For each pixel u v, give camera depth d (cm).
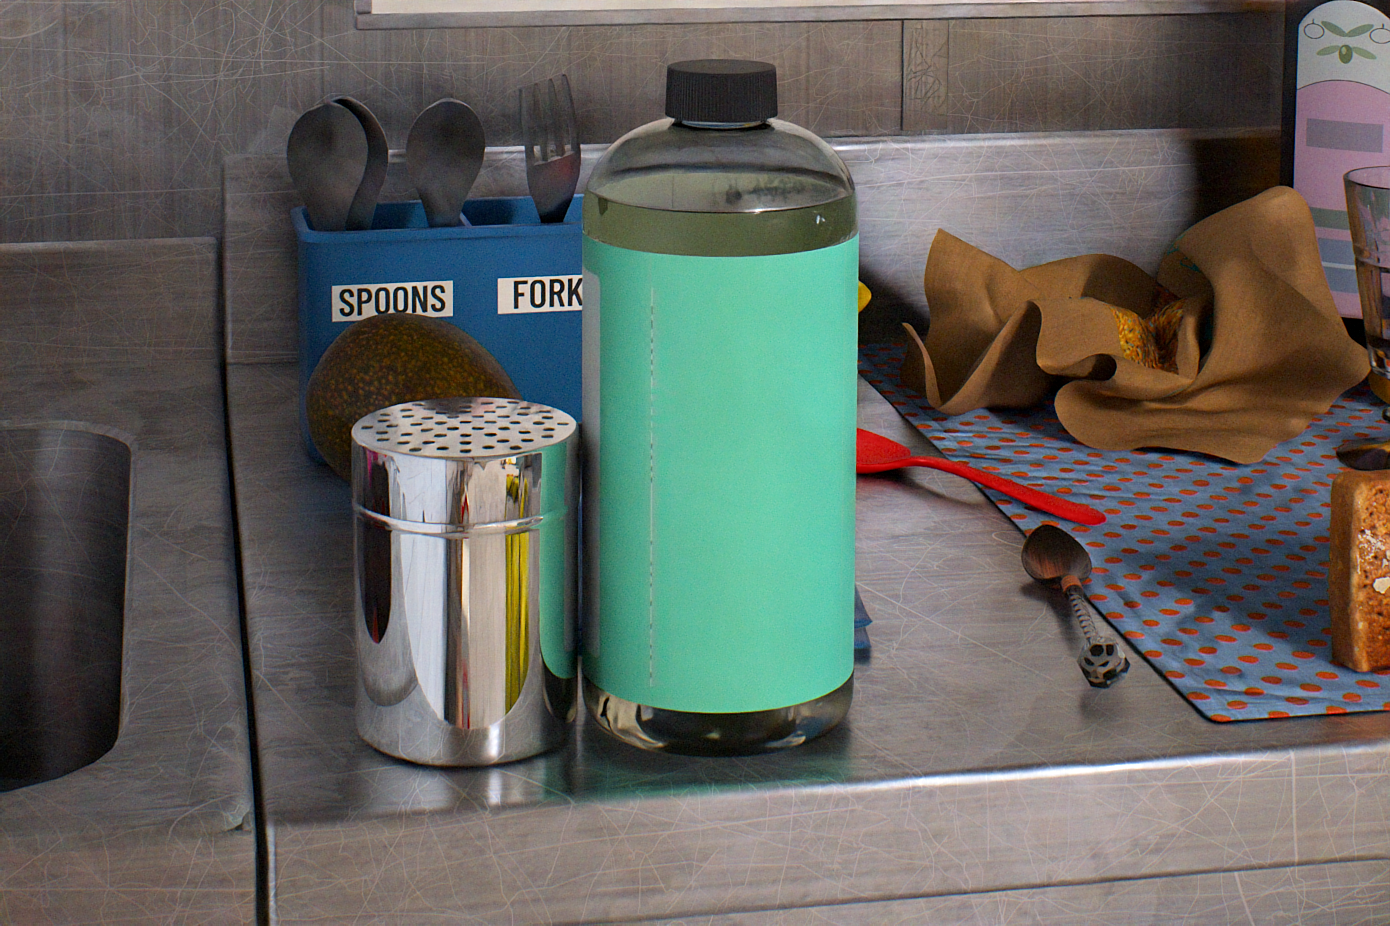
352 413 105.6
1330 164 130.1
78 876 77.8
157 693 89.0
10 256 128.9
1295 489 111.4
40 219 130.4
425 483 81.6
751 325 81.8
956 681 90.3
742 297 81.7
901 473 114.0
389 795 80.8
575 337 116.0
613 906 81.1
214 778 81.7
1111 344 119.9
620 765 83.2
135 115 130.7
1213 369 121.1
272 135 132.1
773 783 81.9
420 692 82.4
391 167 131.5
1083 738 85.5
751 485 82.4
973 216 137.6
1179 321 123.1
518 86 134.2
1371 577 90.3
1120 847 84.1
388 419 85.4
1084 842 83.8
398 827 79.5
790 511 83.0
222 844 78.5
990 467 114.6
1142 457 116.0
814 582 83.8
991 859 83.3
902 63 137.8
